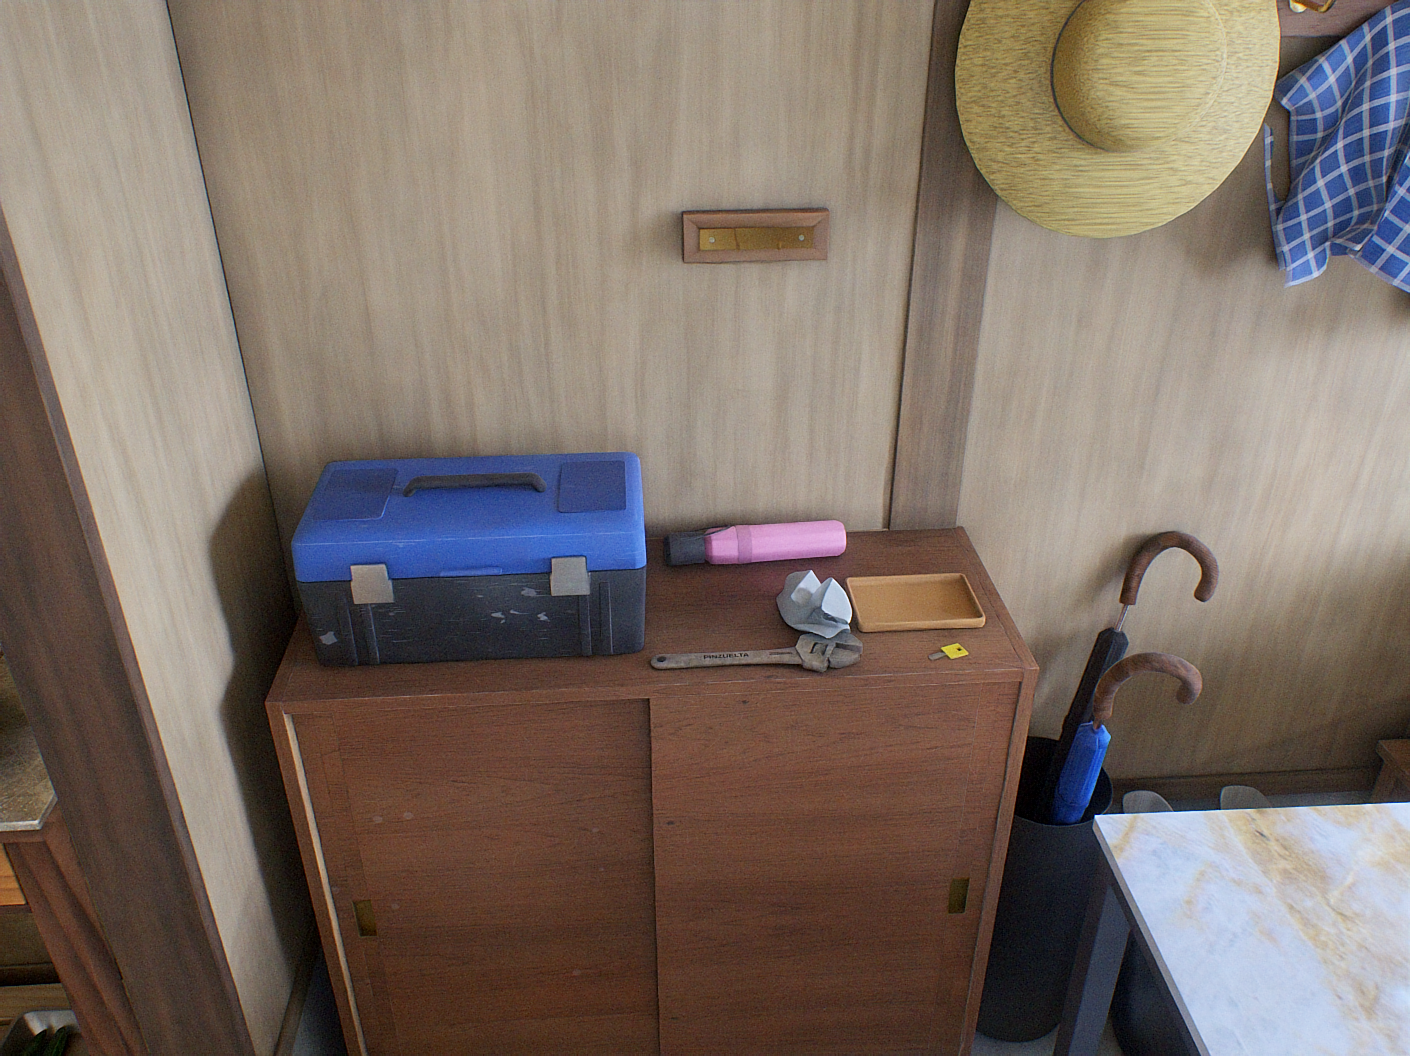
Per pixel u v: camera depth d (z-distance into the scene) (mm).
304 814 1491
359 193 1460
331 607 1411
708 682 1432
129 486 1191
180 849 1284
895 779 1536
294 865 1707
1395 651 1947
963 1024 1795
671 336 1583
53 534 1082
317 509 1420
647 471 1682
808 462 1693
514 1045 1777
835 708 1469
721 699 1449
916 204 1516
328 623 1423
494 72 1401
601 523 1393
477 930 1648
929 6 1398
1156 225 1469
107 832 1265
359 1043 1718
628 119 1438
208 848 1371
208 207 1450
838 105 1448
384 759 1484
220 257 1494
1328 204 1491
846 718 1478
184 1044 1442
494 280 1527
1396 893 1235
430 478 1451
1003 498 1746
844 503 1731
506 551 1389
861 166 1487
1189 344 1642
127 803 1247
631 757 1510
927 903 1657
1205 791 2068
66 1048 1952
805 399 1643
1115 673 1502
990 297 1587
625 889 1628
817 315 1582
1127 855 1283
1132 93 1311
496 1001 1725
